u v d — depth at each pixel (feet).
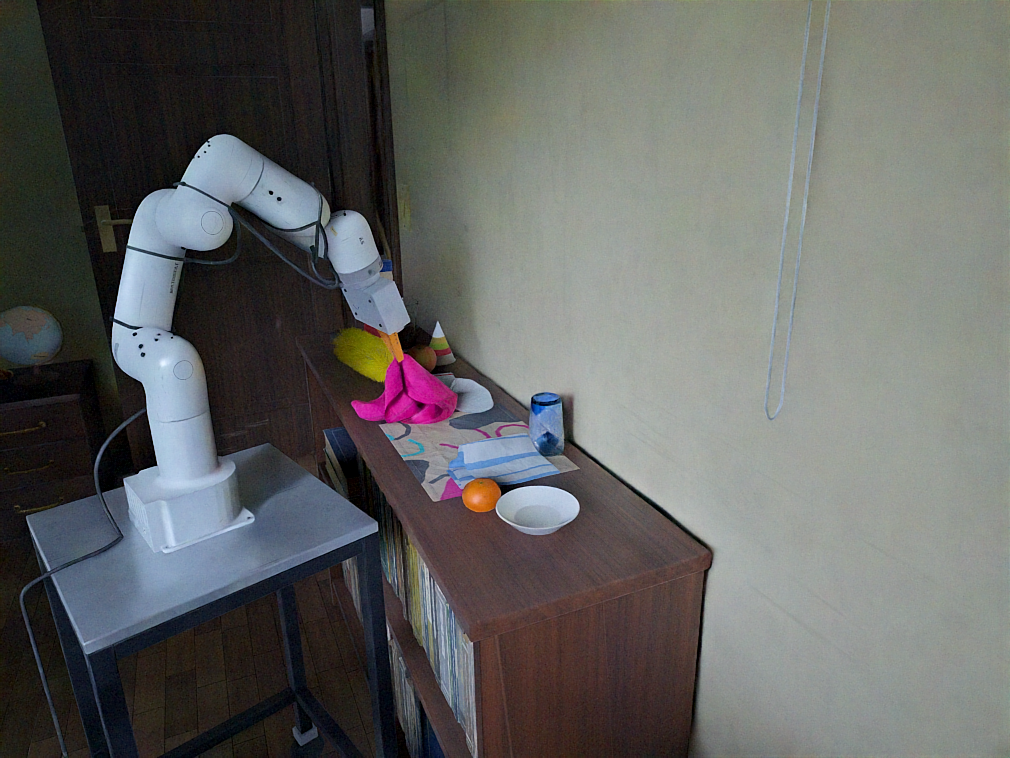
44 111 7.920
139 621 2.731
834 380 2.180
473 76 4.383
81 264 8.500
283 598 4.519
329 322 9.325
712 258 2.610
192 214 3.007
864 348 2.063
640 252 3.025
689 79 2.581
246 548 3.193
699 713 3.135
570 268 3.612
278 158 8.485
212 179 3.045
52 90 7.894
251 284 8.766
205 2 7.711
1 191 7.976
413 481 3.394
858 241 2.028
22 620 6.566
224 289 8.646
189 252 8.353
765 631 2.648
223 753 5.105
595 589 2.583
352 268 3.699
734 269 2.512
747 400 2.551
